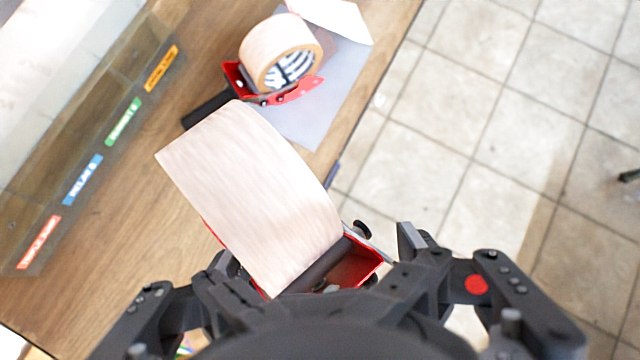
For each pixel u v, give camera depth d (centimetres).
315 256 19.3
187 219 53.8
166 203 54.3
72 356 49.1
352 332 6.7
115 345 11.1
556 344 9.1
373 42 61.4
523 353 9.9
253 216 16.2
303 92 56.5
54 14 42.6
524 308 10.6
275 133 17.1
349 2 63.2
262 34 45.8
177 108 58.0
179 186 16.2
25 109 45.1
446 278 14.3
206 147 17.1
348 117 58.1
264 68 46.0
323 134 57.1
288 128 57.2
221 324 13.0
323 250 19.6
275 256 17.0
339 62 60.1
